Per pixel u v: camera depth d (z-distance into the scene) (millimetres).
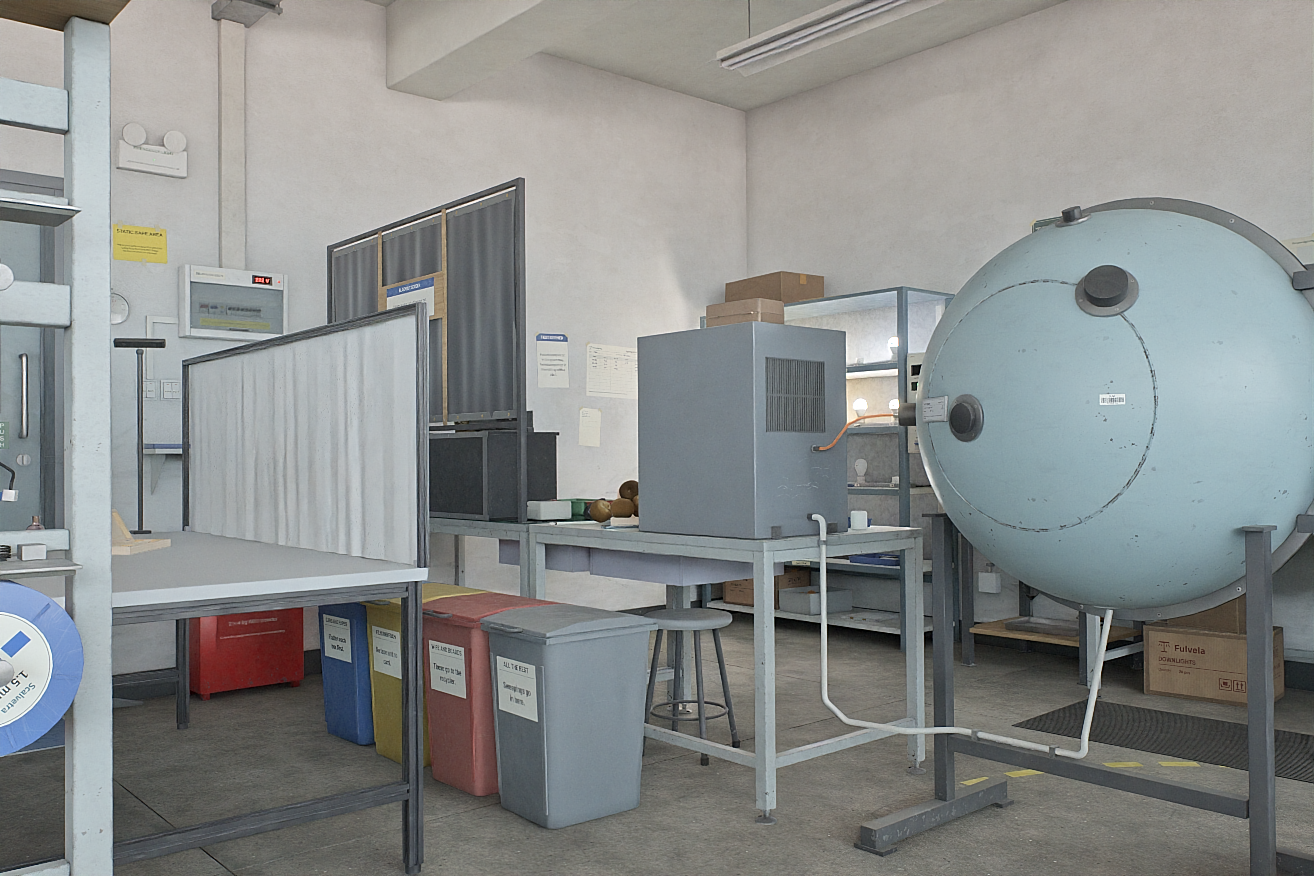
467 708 3172
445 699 3263
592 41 5741
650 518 3278
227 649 4513
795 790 3198
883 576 6042
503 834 2845
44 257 4441
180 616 2246
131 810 3066
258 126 4862
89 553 1042
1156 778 2489
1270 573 2313
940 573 2901
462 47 4758
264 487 3464
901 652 5417
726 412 3032
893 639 5800
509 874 2571
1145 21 4994
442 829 2887
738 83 6407
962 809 2925
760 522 2960
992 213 5591
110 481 1056
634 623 3004
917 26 5577
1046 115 5365
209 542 3462
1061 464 2360
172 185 4615
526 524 3768
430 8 4949
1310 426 2310
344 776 3377
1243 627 4236
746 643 5715
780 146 6706
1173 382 2260
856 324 6223
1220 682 4245
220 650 4494
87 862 1037
